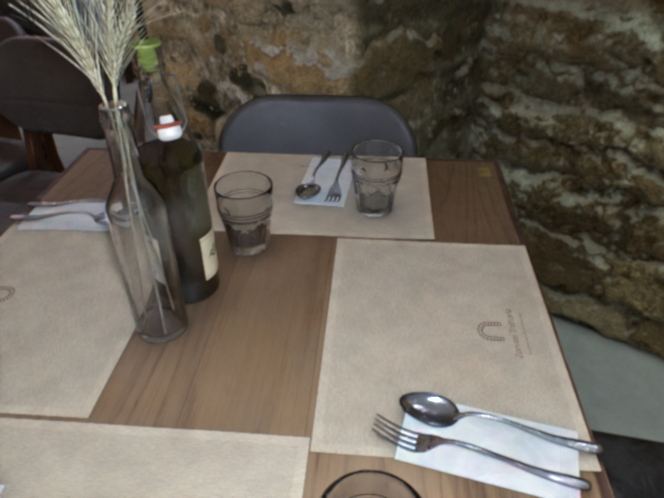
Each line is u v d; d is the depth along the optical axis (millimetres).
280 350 676
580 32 1488
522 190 1756
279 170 1045
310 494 527
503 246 844
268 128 1260
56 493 529
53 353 674
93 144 3066
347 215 918
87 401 616
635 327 1783
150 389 629
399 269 801
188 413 602
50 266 813
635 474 928
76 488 533
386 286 771
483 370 647
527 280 779
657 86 1444
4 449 568
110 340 691
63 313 731
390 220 905
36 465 553
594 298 1826
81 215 918
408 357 665
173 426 589
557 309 1896
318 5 1248
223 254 834
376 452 562
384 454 560
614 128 1517
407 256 826
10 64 1663
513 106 1671
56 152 2037
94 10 3679
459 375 642
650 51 1385
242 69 1473
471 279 781
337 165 1052
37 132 1755
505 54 1642
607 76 1495
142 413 603
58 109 1692
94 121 1664
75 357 669
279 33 1332
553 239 1796
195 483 536
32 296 759
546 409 602
